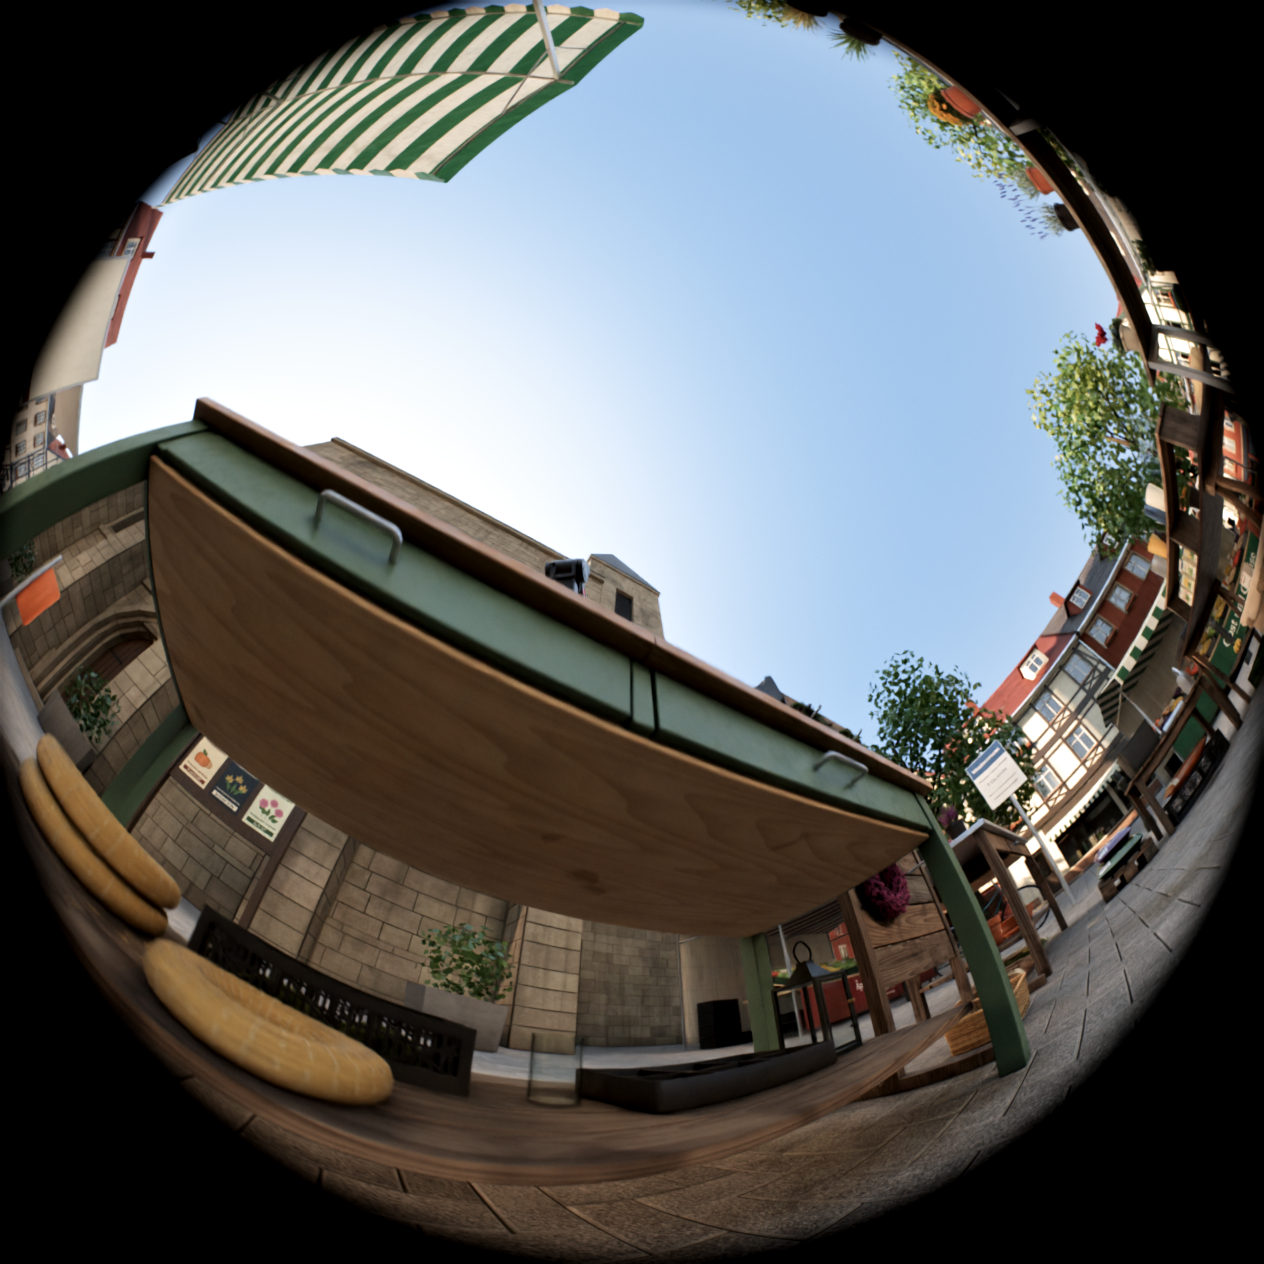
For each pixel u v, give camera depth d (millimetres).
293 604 320
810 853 573
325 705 393
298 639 343
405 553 398
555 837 516
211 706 421
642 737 414
